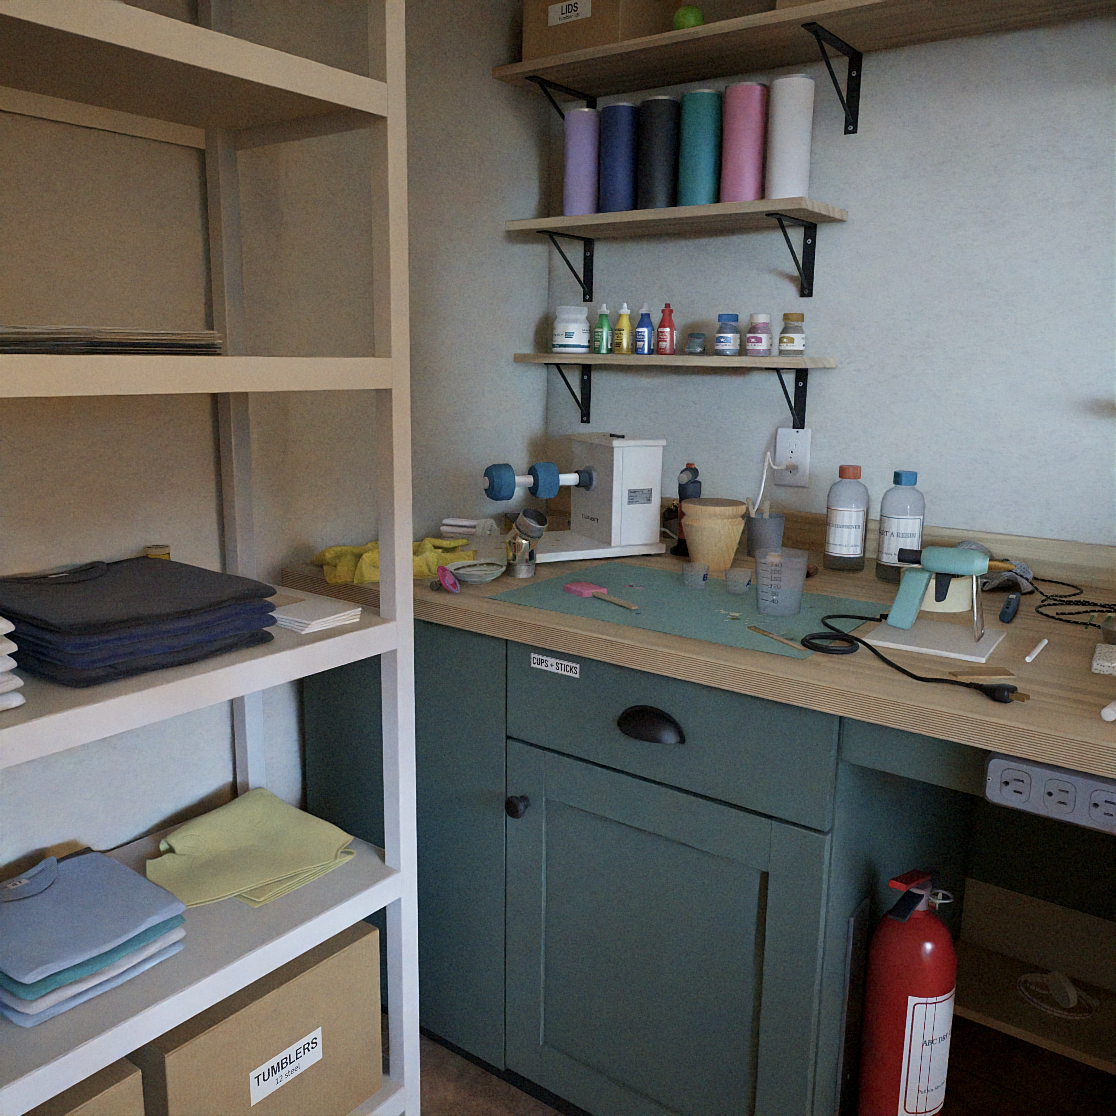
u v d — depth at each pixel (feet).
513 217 6.922
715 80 6.328
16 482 4.476
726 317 6.100
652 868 4.500
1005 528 5.689
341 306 5.819
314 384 4.056
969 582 4.787
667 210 5.932
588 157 6.442
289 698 5.878
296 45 5.352
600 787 4.577
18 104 4.210
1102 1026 5.224
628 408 7.067
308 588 5.432
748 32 5.420
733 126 5.778
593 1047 4.873
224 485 5.235
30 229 4.387
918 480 5.939
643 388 6.970
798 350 5.884
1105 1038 5.131
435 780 5.226
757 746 4.060
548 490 5.873
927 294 5.755
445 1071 5.658
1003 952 6.049
